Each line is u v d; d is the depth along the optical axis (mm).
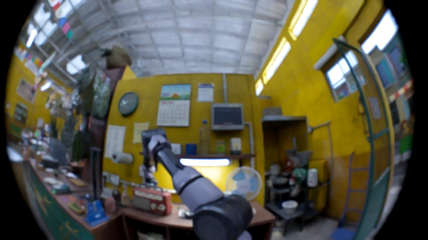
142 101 1072
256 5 2272
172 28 3693
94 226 250
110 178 765
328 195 1103
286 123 2841
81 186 599
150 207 561
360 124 817
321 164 1371
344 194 815
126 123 1000
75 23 2022
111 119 1009
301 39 1960
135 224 531
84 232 188
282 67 2950
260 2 2216
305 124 2132
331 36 1097
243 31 3237
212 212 216
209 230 201
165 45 4485
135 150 924
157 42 4141
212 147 950
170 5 2668
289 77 2675
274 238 1025
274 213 1833
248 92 1109
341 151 1130
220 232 187
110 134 958
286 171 2109
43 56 1689
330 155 1356
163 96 1072
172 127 997
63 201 247
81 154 654
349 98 1027
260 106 3662
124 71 1258
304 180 1336
